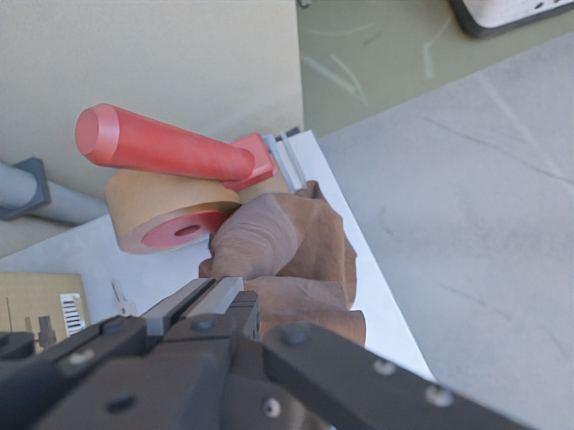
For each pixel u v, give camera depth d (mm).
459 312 1083
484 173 1198
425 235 1154
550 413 996
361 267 310
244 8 512
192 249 324
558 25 1337
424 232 1156
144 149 166
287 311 114
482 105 1267
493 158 1210
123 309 310
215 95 675
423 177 1207
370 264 310
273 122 875
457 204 1175
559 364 1028
